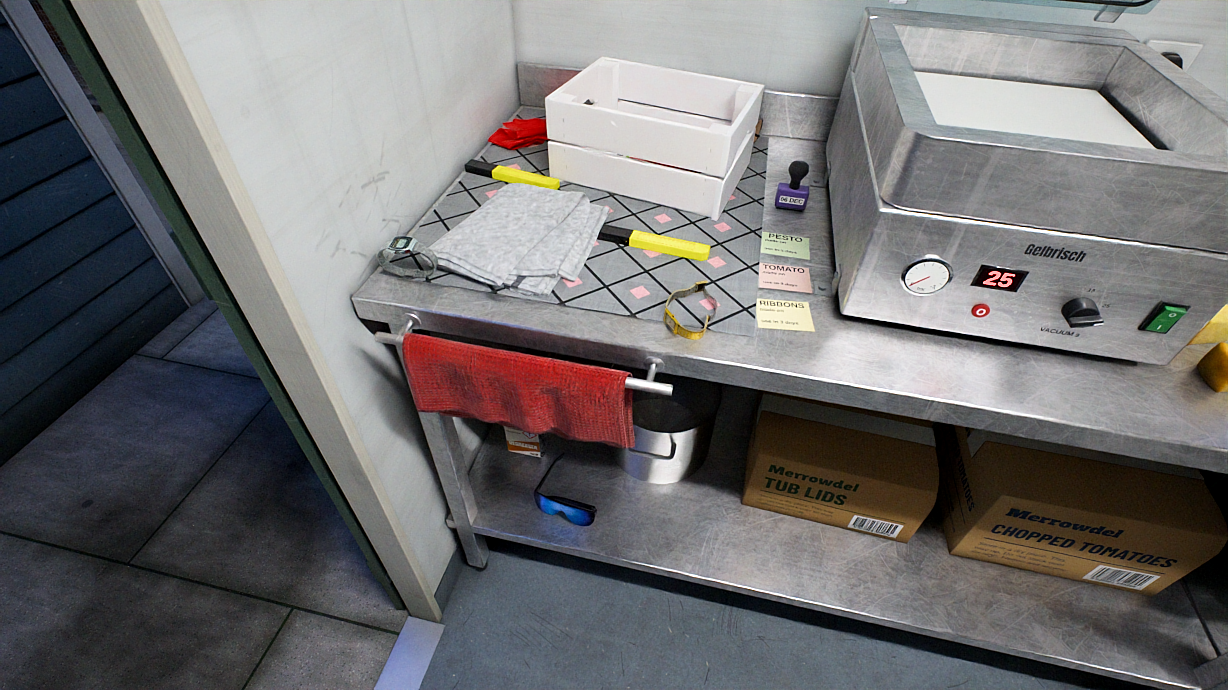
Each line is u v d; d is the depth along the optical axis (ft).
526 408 2.518
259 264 2.093
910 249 2.267
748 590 3.880
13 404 5.247
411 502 3.599
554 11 3.801
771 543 4.103
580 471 4.483
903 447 3.947
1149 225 2.015
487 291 2.661
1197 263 2.067
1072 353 2.493
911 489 3.729
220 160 1.833
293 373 2.520
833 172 3.292
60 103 5.214
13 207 5.003
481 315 2.548
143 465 5.288
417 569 3.822
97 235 5.713
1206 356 2.405
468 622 4.387
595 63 3.521
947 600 3.850
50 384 5.526
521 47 4.002
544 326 2.510
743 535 4.140
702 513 4.256
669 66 3.878
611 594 4.574
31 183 5.099
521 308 2.591
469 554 4.458
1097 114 2.687
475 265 2.673
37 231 5.205
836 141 3.367
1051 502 3.524
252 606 4.426
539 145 3.755
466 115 3.456
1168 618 3.811
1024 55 2.921
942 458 4.439
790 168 3.119
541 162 3.587
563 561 4.756
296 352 2.410
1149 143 2.471
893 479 3.760
